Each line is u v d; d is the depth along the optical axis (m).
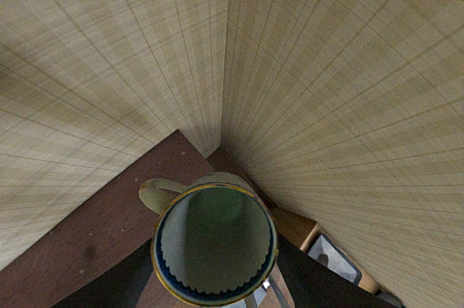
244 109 0.460
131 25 0.164
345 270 0.623
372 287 0.622
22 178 0.188
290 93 0.276
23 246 0.284
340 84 0.196
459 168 0.148
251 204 0.112
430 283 0.321
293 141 0.379
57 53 0.131
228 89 0.448
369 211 0.331
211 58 0.319
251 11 0.218
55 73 0.141
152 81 0.250
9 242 0.245
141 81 0.233
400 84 0.146
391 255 0.380
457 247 0.207
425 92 0.134
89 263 0.314
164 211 0.057
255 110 0.415
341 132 0.248
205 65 0.322
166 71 0.256
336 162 0.309
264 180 0.892
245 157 0.854
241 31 0.259
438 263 0.260
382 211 0.297
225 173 0.098
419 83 0.133
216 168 1.217
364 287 0.617
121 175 0.381
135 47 0.186
